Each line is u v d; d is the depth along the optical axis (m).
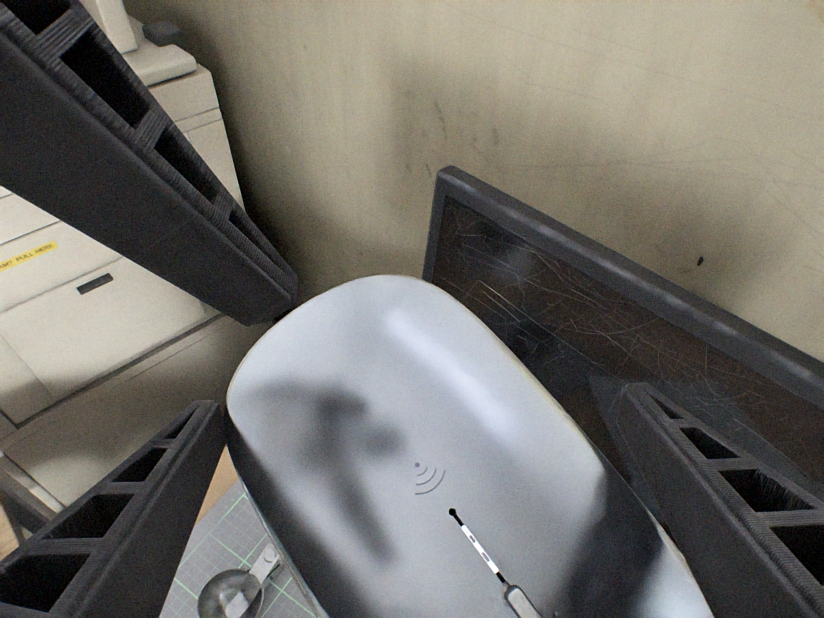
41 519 0.876
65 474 1.163
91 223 0.063
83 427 1.123
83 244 0.897
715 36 0.418
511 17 0.545
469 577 0.082
